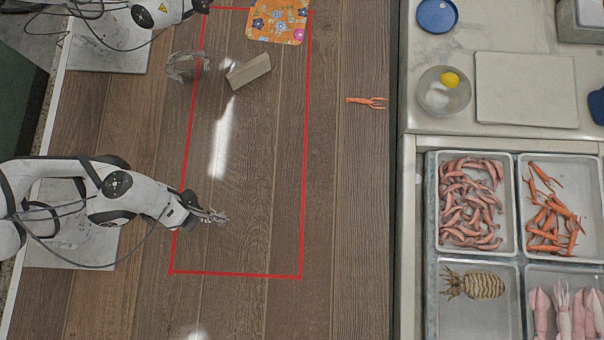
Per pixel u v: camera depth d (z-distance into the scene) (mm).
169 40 1502
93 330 1258
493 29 1489
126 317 1266
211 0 1287
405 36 1535
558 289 1253
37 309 1274
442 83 1374
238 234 1327
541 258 1284
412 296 1308
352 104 1436
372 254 1308
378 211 1342
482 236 1352
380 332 1251
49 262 1295
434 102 1417
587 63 1453
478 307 1312
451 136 1430
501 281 1296
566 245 1327
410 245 1348
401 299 1309
